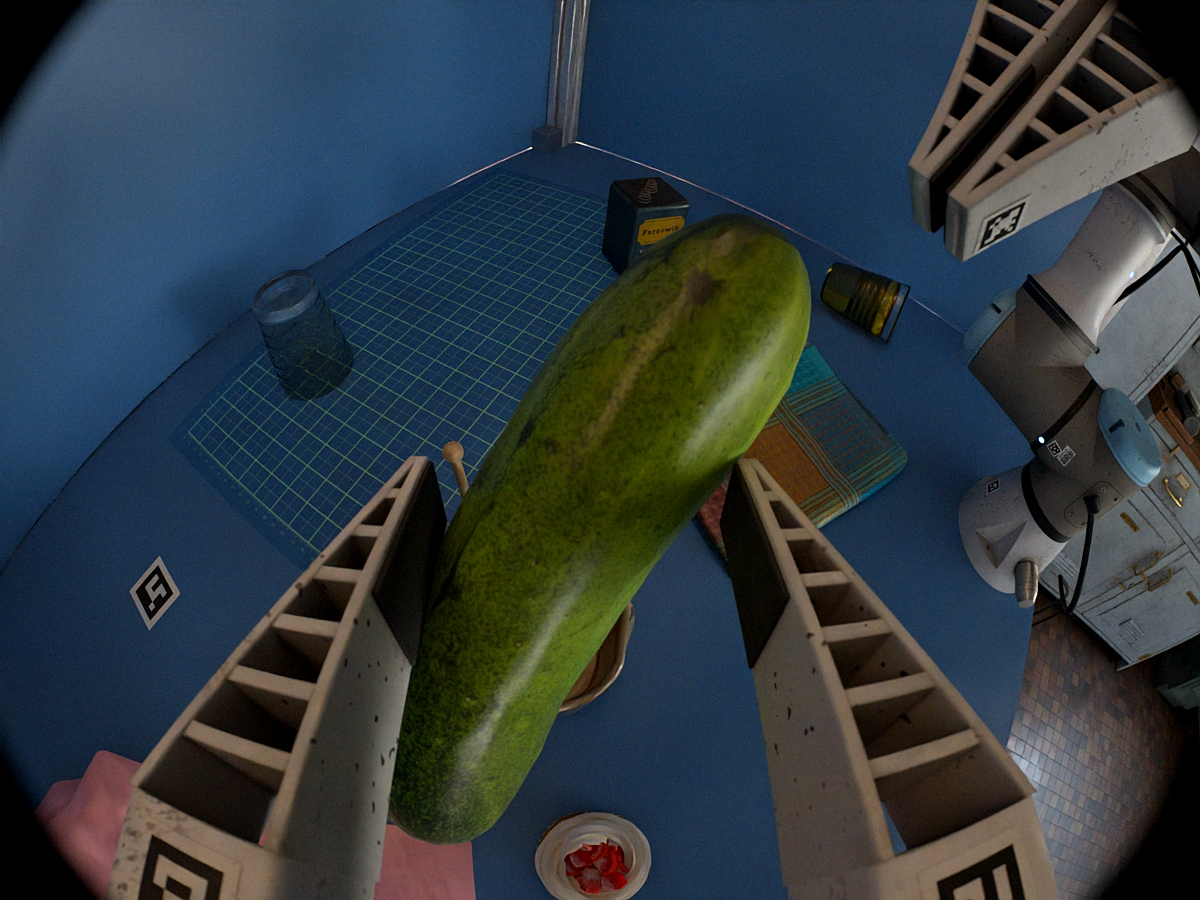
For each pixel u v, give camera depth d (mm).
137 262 308
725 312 83
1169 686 939
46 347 244
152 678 244
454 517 97
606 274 543
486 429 408
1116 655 1136
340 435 389
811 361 478
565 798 259
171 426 373
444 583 88
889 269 614
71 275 243
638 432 82
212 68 259
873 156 516
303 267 512
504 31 522
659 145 695
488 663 82
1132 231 189
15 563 245
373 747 59
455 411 415
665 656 321
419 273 517
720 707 302
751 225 90
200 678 257
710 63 548
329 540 336
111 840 112
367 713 59
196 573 302
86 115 176
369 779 55
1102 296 232
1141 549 868
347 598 69
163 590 286
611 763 276
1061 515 291
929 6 321
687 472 86
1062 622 1258
